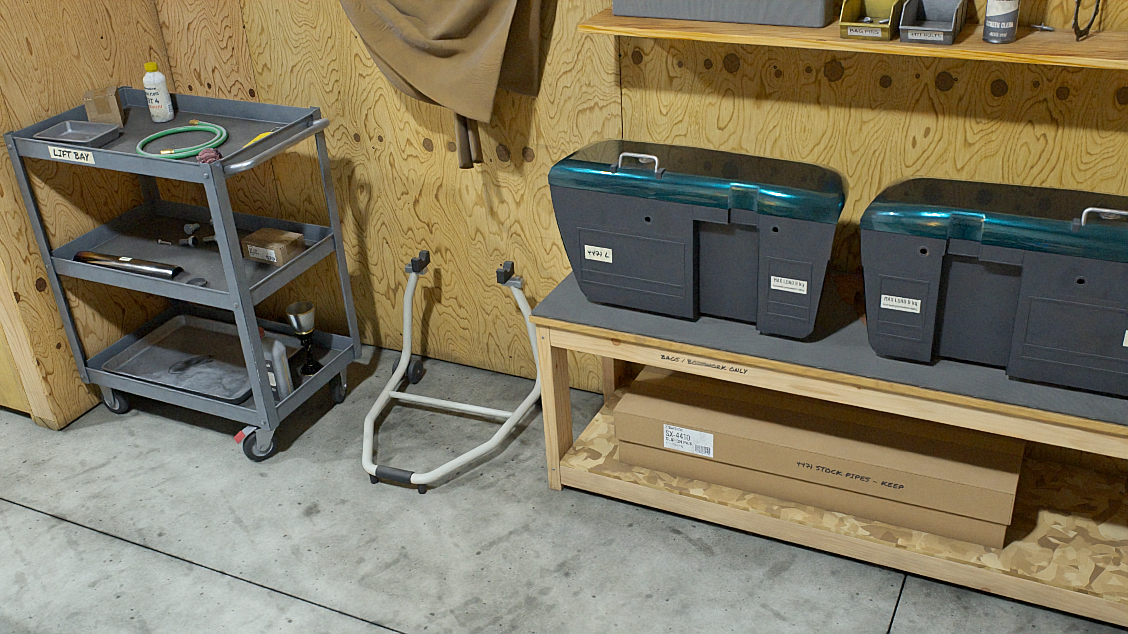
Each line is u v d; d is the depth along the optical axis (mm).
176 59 3499
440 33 2816
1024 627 2465
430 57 2892
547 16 2860
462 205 3269
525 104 3012
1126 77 2333
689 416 2784
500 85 2958
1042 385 2316
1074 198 2236
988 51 2230
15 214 3108
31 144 2975
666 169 2500
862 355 2460
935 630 2473
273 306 3838
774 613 2547
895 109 2578
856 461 2589
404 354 3451
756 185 2397
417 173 3287
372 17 2881
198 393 3237
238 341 3533
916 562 2580
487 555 2778
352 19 2896
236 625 2614
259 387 3019
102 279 3113
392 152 3292
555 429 2887
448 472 3016
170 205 3488
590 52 2854
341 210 3490
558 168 2593
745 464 2732
